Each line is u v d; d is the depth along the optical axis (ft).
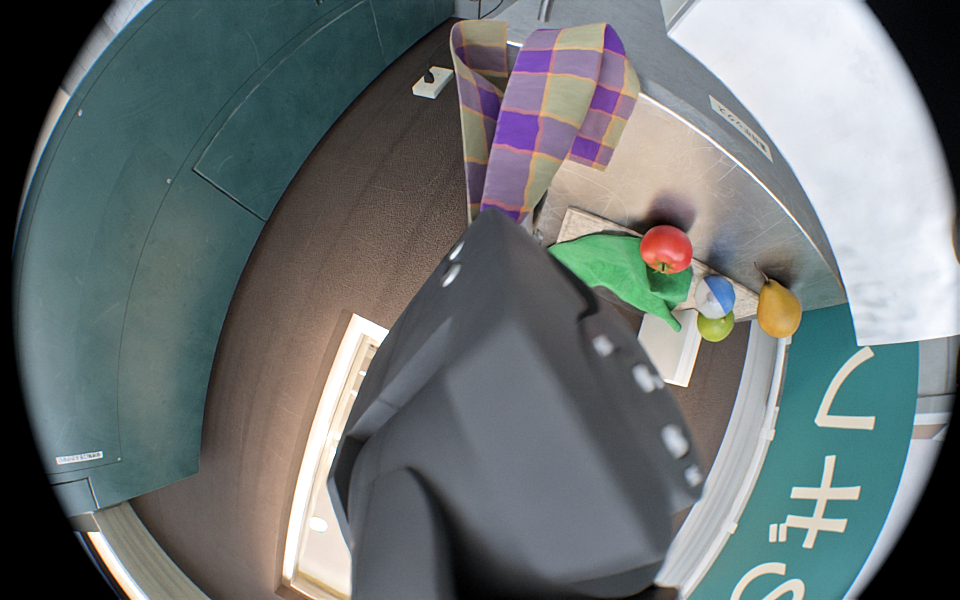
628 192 0.772
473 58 0.512
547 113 0.430
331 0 0.915
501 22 0.398
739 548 0.748
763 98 0.215
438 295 0.204
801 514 0.484
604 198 0.858
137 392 0.639
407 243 1.791
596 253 1.177
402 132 1.956
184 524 1.018
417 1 1.598
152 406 0.762
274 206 1.633
